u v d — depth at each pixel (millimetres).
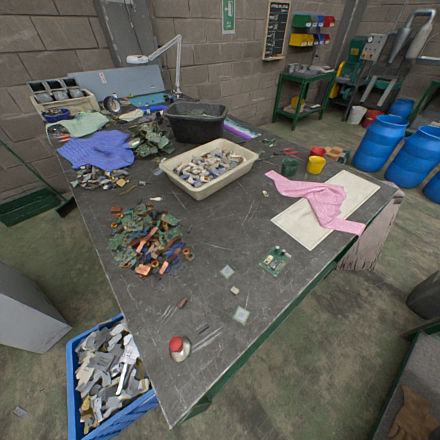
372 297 1443
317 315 1349
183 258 638
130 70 1800
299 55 3319
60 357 1161
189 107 1247
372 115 3504
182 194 867
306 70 3215
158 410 1012
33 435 945
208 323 504
